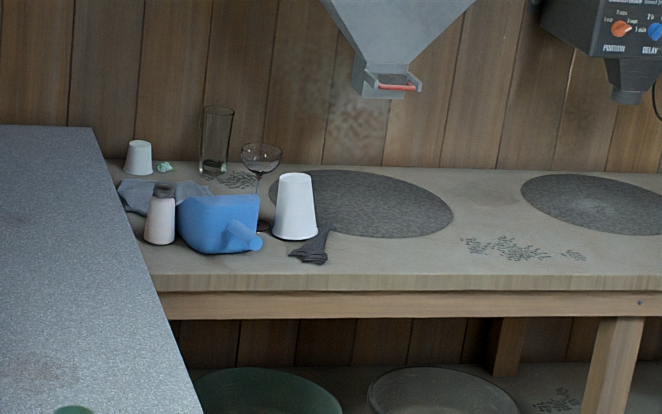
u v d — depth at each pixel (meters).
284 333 3.295
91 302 2.176
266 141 3.097
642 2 2.922
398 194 3.019
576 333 3.530
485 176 3.222
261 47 3.011
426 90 3.158
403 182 3.097
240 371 3.087
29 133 2.883
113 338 2.071
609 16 2.913
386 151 3.189
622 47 2.949
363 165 3.186
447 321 3.410
